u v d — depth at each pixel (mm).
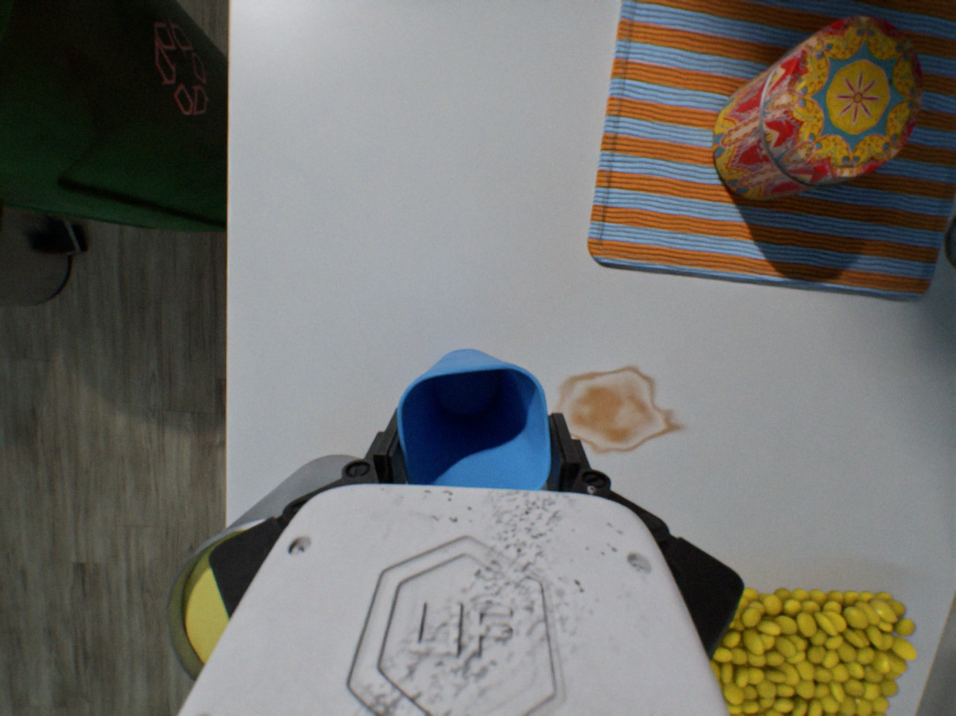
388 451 146
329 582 80
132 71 553
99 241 1043
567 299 251
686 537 286
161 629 1234
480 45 224
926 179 252
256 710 60
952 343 276
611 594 79
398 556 86
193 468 1159
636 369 261
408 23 219
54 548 1167
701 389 268
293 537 92
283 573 83
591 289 251
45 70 440
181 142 692
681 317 258
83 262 1048
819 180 198
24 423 1103
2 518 1141
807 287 262
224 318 1098
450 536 91
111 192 661
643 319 257
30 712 1246
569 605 76
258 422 249
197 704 62
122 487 1153
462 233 239
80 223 1032
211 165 794
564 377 259
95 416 1114
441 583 81
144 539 1183
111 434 1126
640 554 89
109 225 1038
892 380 278
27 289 967
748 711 279
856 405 279
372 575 82
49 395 1096
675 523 283
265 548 113
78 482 1141
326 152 226
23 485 1130
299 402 249
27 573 1173
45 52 432
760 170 213
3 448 1110
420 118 227
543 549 88
